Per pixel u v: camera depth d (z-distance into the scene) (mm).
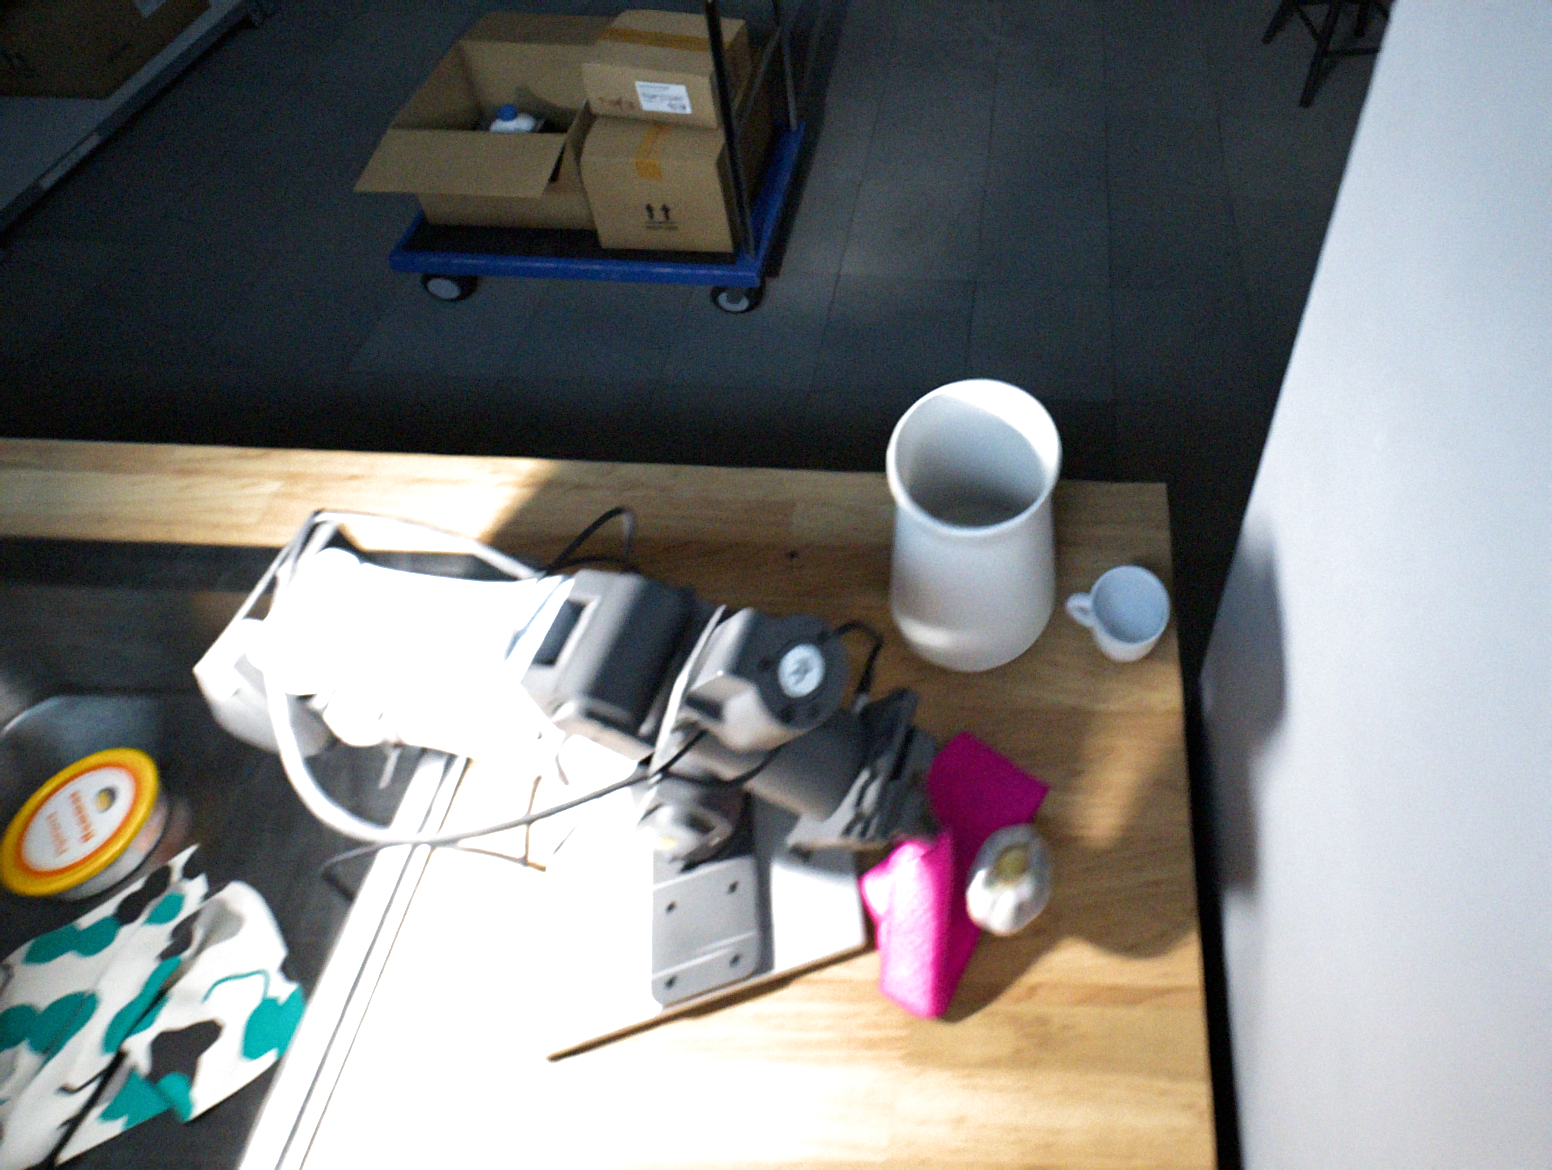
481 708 664
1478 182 380
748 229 2094
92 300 2179
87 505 920
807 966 699
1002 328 2259
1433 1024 381
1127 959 714
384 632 611
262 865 862
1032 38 3116
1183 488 1985
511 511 938
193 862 860
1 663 911
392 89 2763
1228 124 2851
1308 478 582
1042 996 696
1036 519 789
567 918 705
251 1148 619
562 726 578
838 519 950
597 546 918
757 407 2070
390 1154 622
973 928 717
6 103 2489
